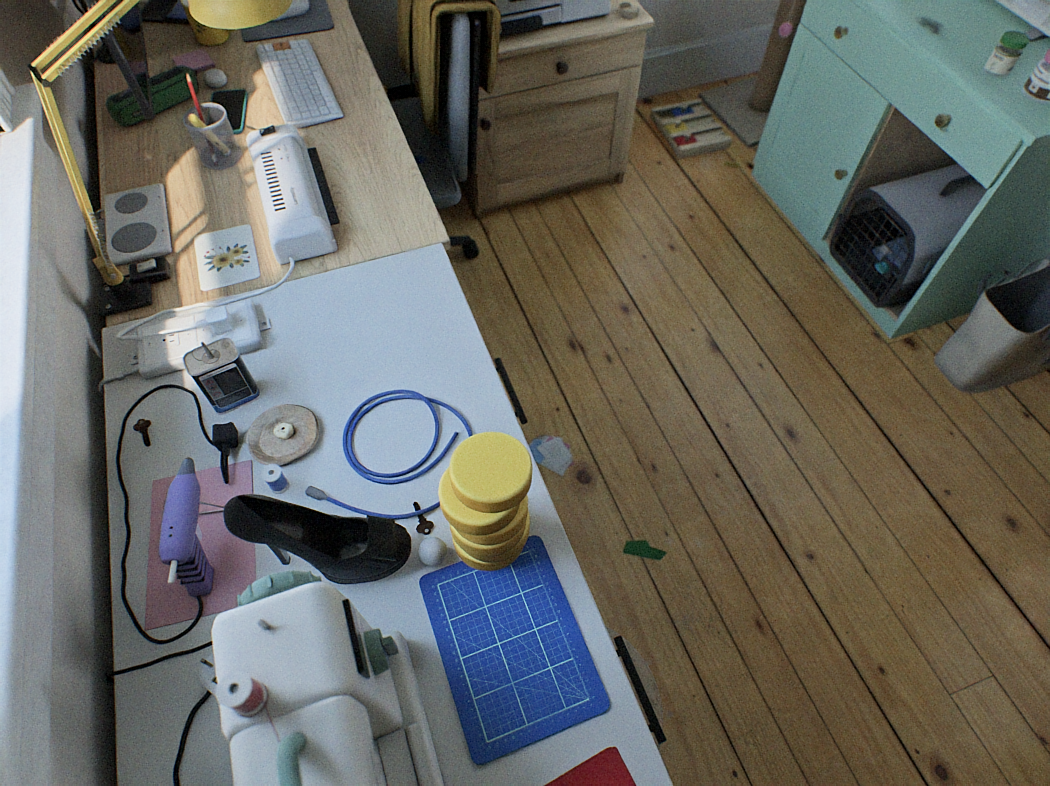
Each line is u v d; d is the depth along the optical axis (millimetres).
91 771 806
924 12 1807
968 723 1524
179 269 1265
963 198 1938
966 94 1634
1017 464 1880
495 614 898
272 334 1161
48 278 1049
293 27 1717
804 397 2002
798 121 2210
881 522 1786
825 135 2114
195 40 1690
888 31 1788
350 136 1483
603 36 1999
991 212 1727
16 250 935
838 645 1615
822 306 2195
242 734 566
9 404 797
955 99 1662
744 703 1545
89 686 855
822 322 2158
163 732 824
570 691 846
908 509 1806
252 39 1686
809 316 2172
